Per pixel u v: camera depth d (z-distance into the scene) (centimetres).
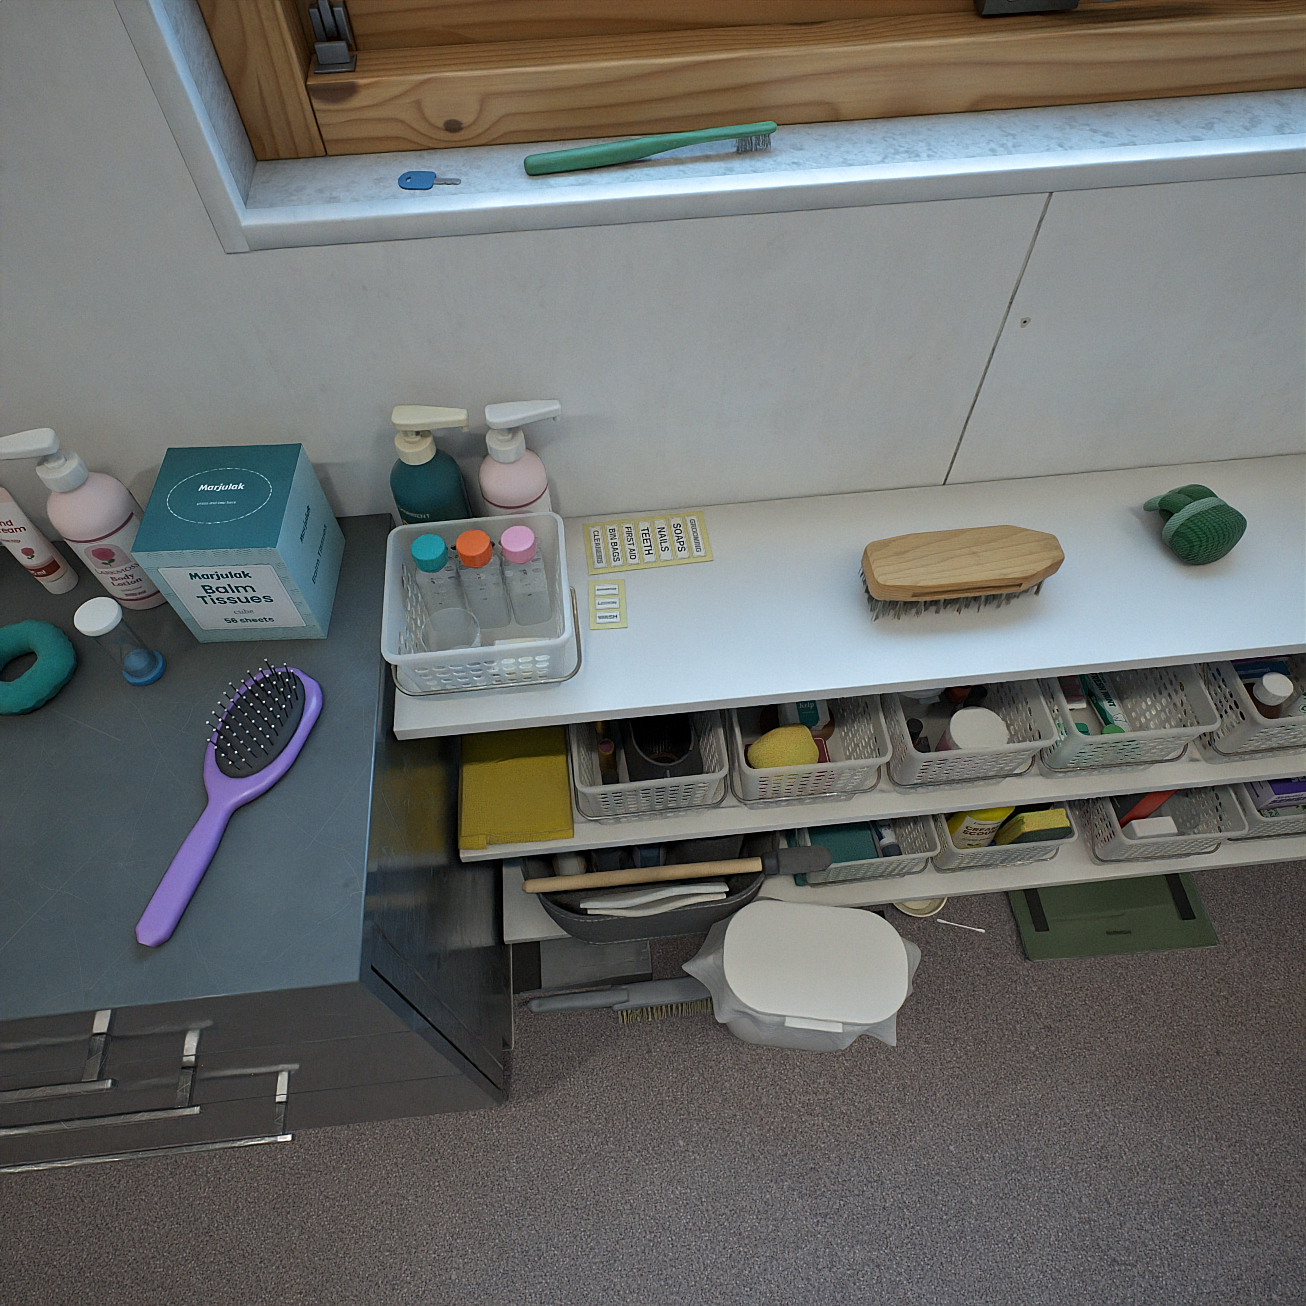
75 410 74.6
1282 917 145.4
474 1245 122.9
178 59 54.9
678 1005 139.3
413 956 81.5
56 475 69.9
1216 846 132.8
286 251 65.1
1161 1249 122.0
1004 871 136.6
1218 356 82.3
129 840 69.9
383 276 67.4
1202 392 85.9
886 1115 130.9
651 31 67.2
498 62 64.7
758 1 66.3
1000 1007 138.7
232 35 60.6
